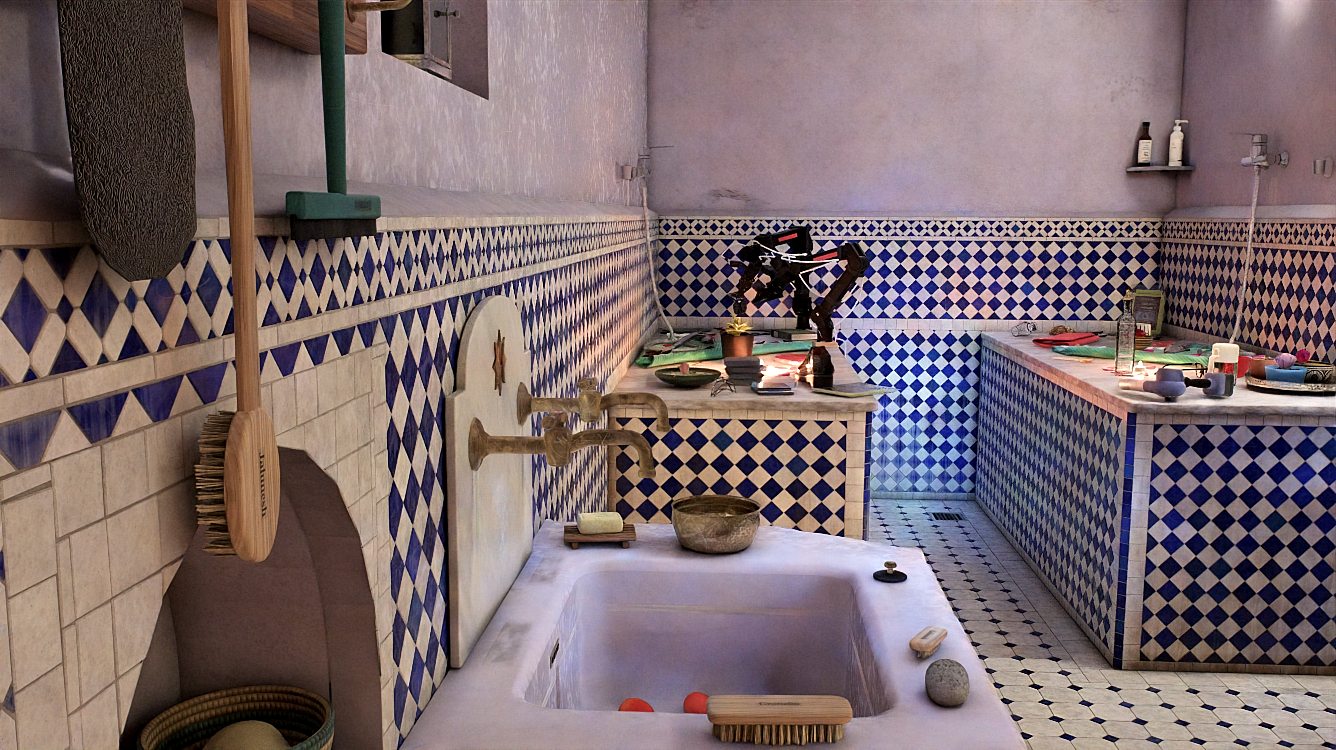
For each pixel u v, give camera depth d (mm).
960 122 5250
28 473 616
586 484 2910
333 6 976
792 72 5269
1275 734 2999
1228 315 4517
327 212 960
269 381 933
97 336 681
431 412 1426
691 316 5420
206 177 922
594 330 3033
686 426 3364
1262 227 4238
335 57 982
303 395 1005
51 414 636
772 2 5234
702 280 5393
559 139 2760
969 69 5218
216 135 954
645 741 1323
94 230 617
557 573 1941
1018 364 4640
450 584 1512
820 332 4678
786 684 2016
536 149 2450
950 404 5395
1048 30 5174
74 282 656
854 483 3353
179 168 704
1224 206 4694
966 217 5279
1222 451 3317
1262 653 3385
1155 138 5205
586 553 2057
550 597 1819
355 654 1233
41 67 715
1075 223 5252
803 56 5257
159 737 1150
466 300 1604
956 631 1679
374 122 1365
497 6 2042
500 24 2069
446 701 1429
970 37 5199
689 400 3338
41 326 628
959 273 5314
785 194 5342
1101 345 4774
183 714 1184
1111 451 3475
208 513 786
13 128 688
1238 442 3310
